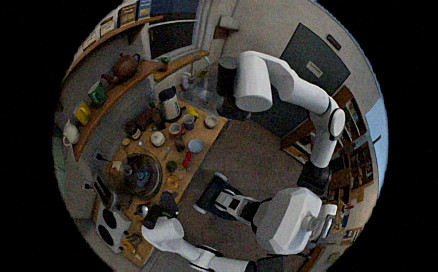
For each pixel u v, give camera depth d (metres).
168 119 0.724
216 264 0.197
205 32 0.759
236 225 1.230
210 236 1.088
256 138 1.977
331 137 0.190
